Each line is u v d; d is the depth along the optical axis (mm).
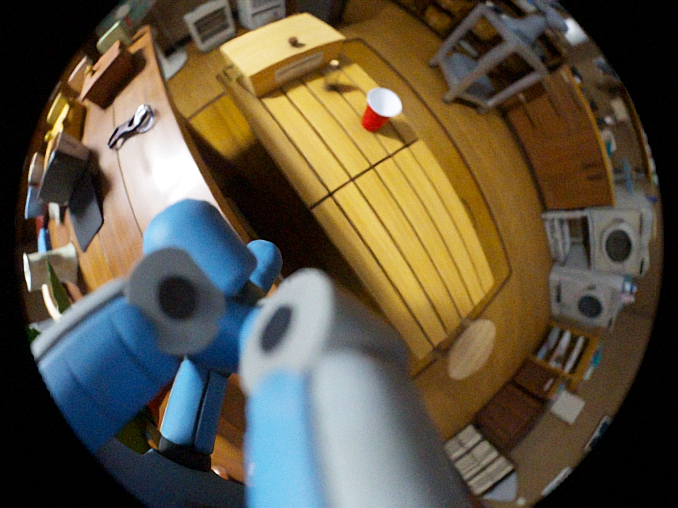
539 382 916
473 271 537
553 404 661
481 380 1139
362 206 471
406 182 488
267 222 657
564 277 1076
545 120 708
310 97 439
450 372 548
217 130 782
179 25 439
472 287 539
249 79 332
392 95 367
